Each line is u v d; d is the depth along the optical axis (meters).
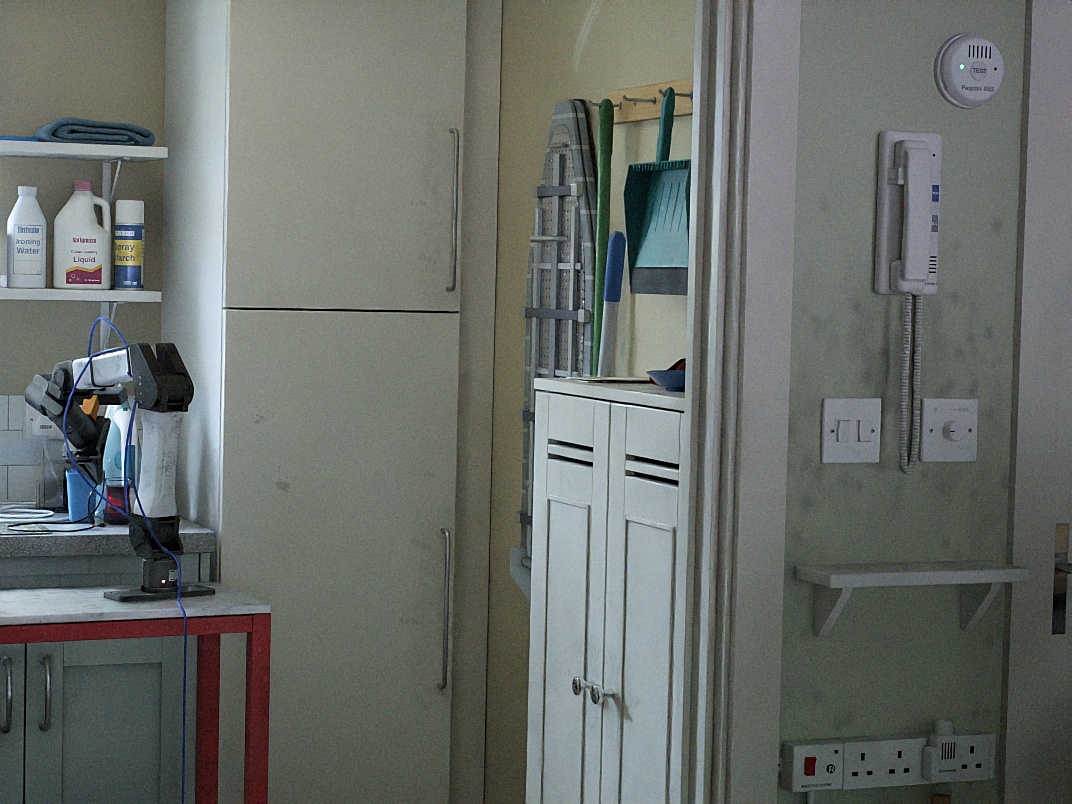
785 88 2.944
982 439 3.105
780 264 2.957
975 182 3.076
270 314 4.530
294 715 4.598
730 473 2.966
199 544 4.448
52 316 4.935
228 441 4.514
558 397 3.586
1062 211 3.112
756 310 2.948
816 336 3.001
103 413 4.680
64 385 4.308
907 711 3.086
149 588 4.174
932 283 3.035
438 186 4.645
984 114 3.075
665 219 3.861
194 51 4.729
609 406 3.403
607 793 3.406
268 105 4.504
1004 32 3.079
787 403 2.973
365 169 4.585
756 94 2.929
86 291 4.759
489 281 4.721
